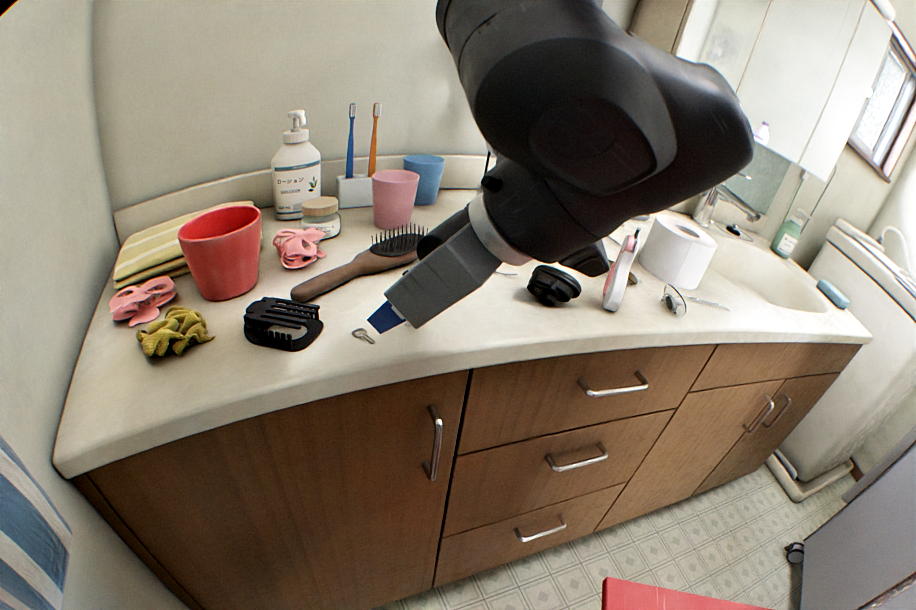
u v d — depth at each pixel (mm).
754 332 652
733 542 1402
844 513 1158
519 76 127
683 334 585
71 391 349
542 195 233
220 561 596
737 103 143
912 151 798
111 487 386
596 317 541
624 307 573
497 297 525
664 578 1281
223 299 450
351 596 894
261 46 355
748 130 154
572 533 1134
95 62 211
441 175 636
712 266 1003
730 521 1449
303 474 532
